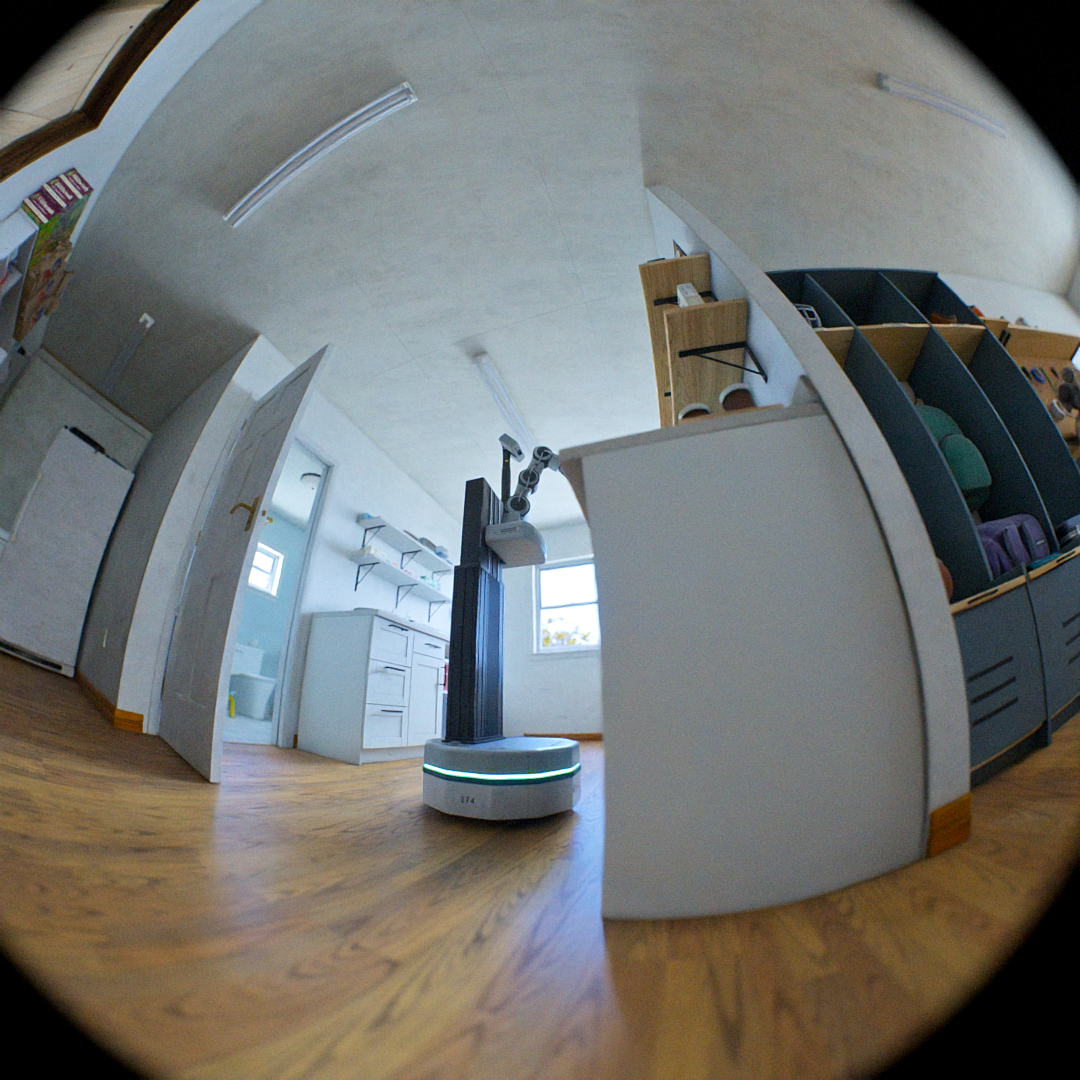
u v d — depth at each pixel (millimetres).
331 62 708
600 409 2889
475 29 661
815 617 479
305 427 2487
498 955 301
